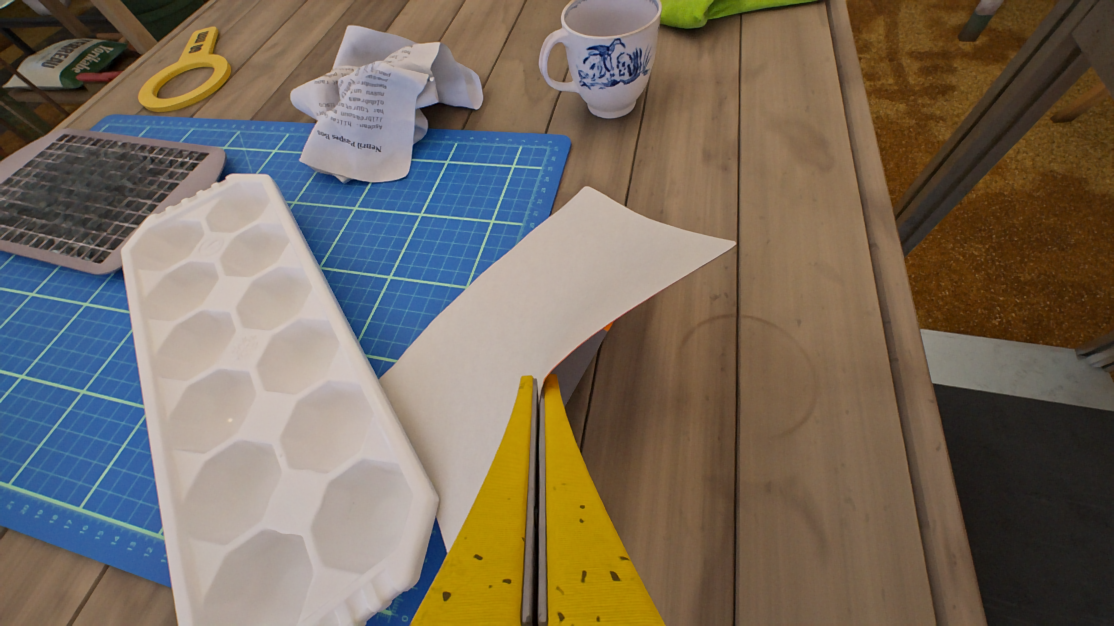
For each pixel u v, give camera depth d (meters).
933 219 0.561
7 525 0.204
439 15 0.427
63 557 0.196
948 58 1.428
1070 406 0.625
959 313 0.972
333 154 0.296
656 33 0.263
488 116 0.330
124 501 0.203
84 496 0.207
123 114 0.403
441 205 0.281
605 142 0.298
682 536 0.170
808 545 0.164
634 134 0.298
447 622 0.057
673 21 0.351
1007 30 1.464
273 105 0.378
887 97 1.367
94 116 0.408
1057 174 1.134
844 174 0.256
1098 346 0.733
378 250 0.267
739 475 0.179
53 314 0.274
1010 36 1.446
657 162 0.281
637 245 0.166
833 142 0.271
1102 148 1.160
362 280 0.256
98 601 0.184
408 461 0.169
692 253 0.121
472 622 0.056
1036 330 0.931
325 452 0.198
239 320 0.222
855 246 0.229
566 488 0.079
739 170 0.270
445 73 0.319
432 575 0.171
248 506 0.192
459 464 0.168
